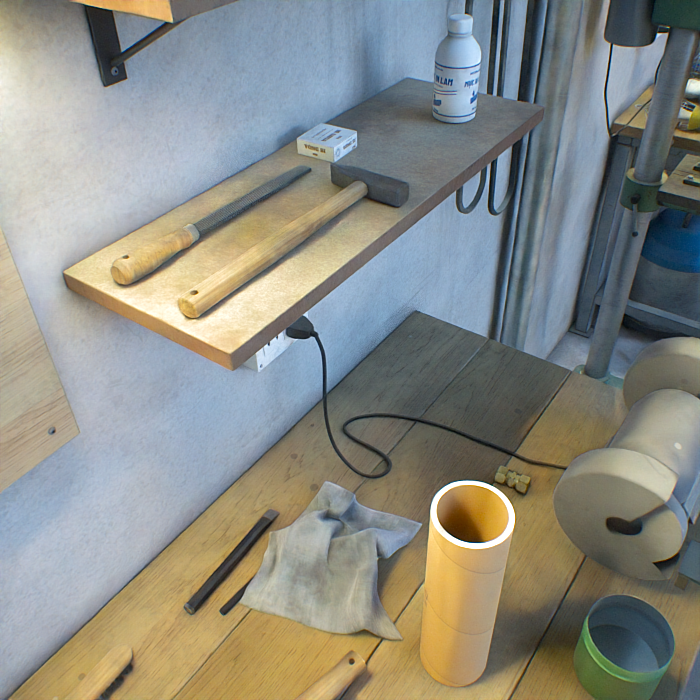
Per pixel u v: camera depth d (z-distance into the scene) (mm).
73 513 897
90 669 943
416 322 1494
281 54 907
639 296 2667
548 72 1508
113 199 773
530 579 1027
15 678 919
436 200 868
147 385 924
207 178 878
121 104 737
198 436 1056
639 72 2312
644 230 1998
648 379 1127
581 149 2098
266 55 885
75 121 701
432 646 878
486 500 791
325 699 867
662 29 2149
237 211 815
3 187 664
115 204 777
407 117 1036
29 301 709
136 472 969
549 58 1492
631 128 2229
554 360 2675
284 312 685
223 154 886
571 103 1879
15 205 681
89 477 898
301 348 1206
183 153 831
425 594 845
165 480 1028
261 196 843
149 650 961
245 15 833
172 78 779
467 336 1454
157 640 971
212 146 866
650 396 1063
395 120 1029
